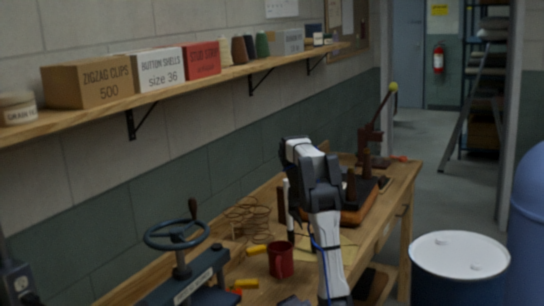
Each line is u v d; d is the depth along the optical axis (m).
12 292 1.010
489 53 5.187
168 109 1.515
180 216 1.620
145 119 1.425
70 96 1.016
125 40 1.319
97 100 1.043
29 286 1.049
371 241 1.677
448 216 3.737
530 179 2.002
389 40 3.460
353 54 3.040
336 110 2.886
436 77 7.270
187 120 1.608
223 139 1.815
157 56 1.207
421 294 1.812
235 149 1.898
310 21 2.433
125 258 1.397
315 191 1.051
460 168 4.790
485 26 4.603
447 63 7.126
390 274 2.634
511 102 3.133
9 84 1.016
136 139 1.398
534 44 2.964
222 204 1.849
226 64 1.559
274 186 2.154
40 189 1.115
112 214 1.337
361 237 1.702
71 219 1.207
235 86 1.856
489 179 4.438
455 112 7.222
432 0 6.952
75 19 1.158
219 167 1.808
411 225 2.554
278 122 2.211
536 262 2.031
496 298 1.720
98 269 1.303
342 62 2.911
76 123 0.969
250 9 1.901
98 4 1.218
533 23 2.930
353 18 3.004
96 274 1.298
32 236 1.104
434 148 5.506
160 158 1.503
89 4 1.192
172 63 1.258
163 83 1.238
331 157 1.069
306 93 2.466
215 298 1.179
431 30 7.093
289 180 1.330
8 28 0.999
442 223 3.627
